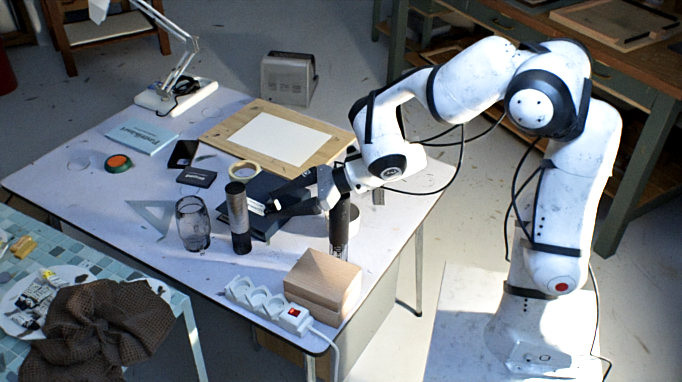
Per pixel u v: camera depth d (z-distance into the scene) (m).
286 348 2.072
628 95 2.235
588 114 0.931
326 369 2.001
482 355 1.312
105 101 3.606
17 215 1.744
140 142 1.957
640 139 2.247
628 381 2.122
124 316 1.408
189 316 1.545
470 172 3.090
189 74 2.295
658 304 2.405
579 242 1.031
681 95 1.997
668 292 2.457
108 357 1.331
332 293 1.342
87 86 3.748
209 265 1.541
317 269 1.400
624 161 2.749
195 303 2.377
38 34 4.131
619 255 2.624
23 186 1.788
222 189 1.790
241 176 1.841
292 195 1.711
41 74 3.865
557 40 0.987
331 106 3.596
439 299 1.437
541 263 1.041
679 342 2.259
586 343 1.341
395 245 1.609
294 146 1.950
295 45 4.258
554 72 0.894
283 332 1.377
